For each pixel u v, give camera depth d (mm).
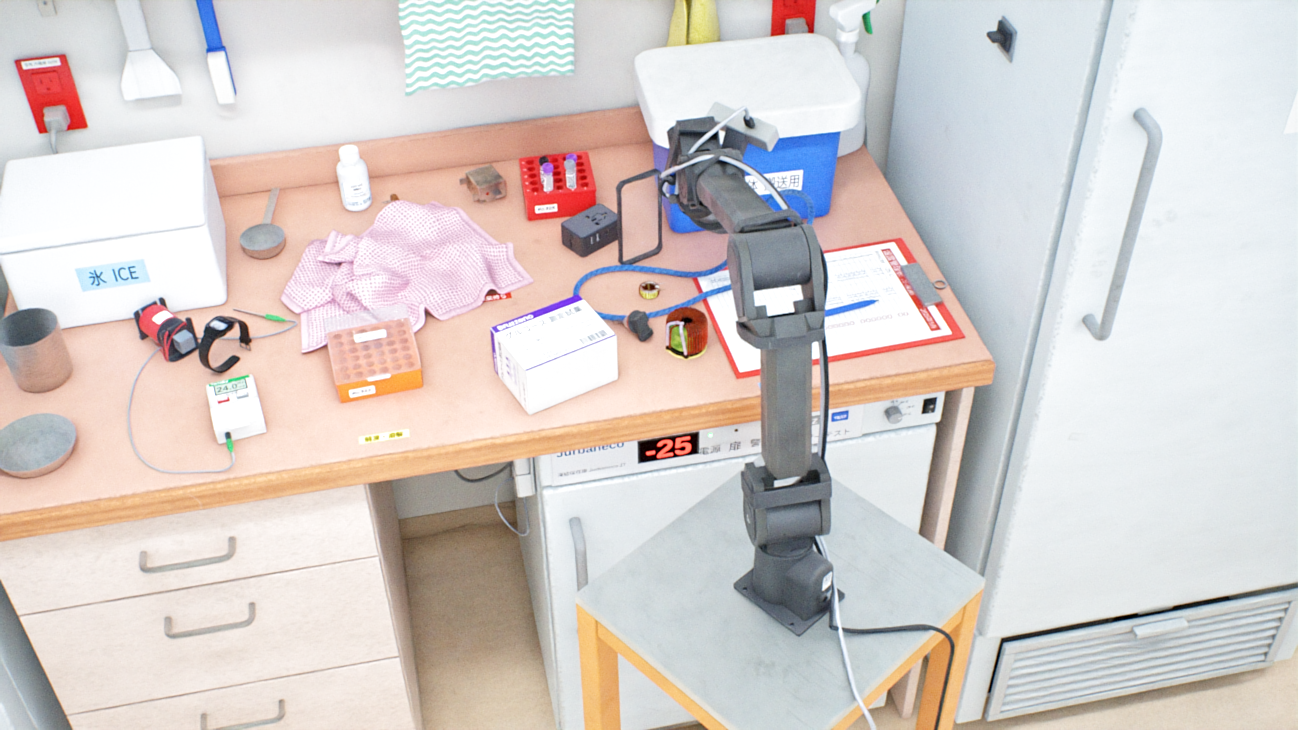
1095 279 1766
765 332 1410
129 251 1905
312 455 1776
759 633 1573
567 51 1951
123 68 2050
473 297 1996
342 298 1959
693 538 1678
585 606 1613
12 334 1870
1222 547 2204
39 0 1949
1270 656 2458
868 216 2131
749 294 1409
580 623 1646
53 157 1996
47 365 1843
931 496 2155
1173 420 1977
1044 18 1711
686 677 1531
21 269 1886
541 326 1835
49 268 1894
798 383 1437
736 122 1761
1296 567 2283
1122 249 1679
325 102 2152
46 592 1826
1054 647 2308
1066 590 2192
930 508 2168
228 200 2188
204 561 1799
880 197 2166
